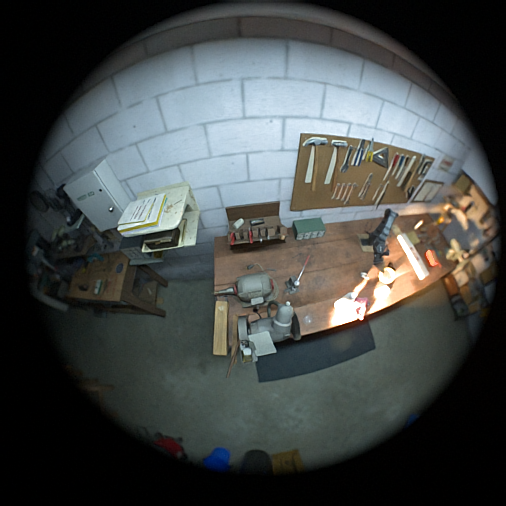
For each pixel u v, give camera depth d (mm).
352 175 1019
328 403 1148
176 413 1036
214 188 1005
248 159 876
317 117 696
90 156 564
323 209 1327
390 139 789
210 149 783
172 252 1516
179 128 645
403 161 912
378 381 1201
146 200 797
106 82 310
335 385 1274
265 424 1040
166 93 482
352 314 962
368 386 1191
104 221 821
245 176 970
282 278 1178
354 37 307
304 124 729
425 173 978
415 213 1601
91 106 360
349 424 923
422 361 1188
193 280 2088
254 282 955
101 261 1253
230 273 1204
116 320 1640
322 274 1186
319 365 1438
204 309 1863
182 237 964
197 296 1959
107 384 1035
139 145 646
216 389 1291
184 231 1000
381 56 356
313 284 1142
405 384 1069
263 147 825
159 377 1291
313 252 1300
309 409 1129
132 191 865
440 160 892
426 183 1135
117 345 1428
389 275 1141
